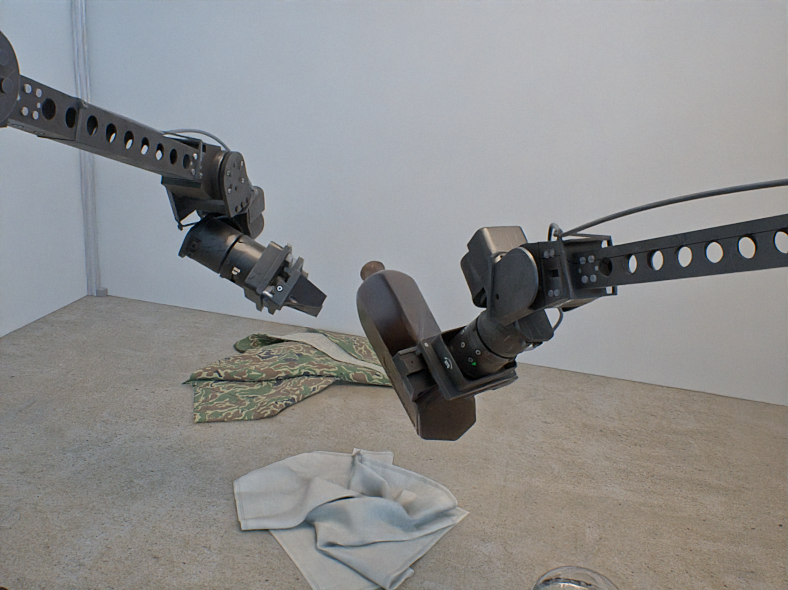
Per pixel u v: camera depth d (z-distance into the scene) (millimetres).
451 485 1072
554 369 1489
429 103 1400
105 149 620
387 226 1490
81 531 917
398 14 1366
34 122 533
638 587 896
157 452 1096
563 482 1102
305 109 1460
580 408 1335
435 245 1478
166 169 721
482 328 749
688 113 1300
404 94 1406
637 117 1321
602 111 1332
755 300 1365
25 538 897
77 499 976
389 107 1420
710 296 1382
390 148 1443
